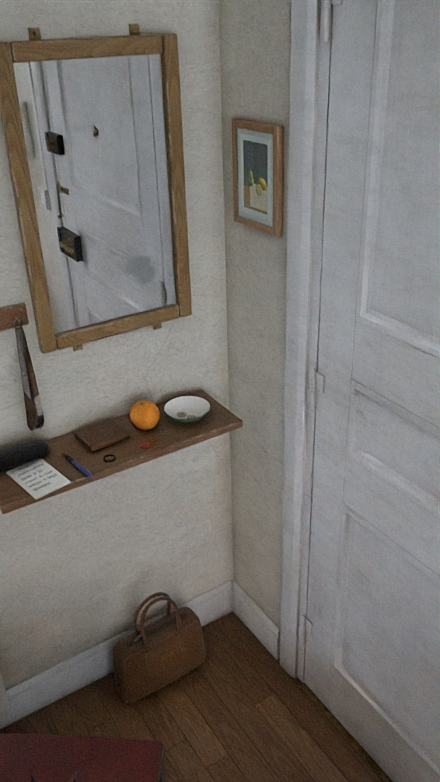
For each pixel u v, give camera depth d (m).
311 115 1.379
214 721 2.043
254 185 1.606
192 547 2.203
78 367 1.722
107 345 1.743
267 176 1.554
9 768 1.450
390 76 1.207
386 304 1.371
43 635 2.007
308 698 2.103
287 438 1.789
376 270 1.372
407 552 1.528
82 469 1.617
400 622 1.628
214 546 2.258
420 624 1.565
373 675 1.794
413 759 1.741
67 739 1.505
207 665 2.220
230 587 2.367
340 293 1.475
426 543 1.466
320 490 1.757
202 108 1.629
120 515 1.987
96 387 1.774
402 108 1.199
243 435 2.024
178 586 2.239
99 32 1.437
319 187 1.437
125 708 2.090
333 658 1.936
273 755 1.944
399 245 1.296
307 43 1.326
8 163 1.441
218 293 1.866
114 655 2.048
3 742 1.503
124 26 1.459
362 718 1.900
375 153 1.281
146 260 1.693
